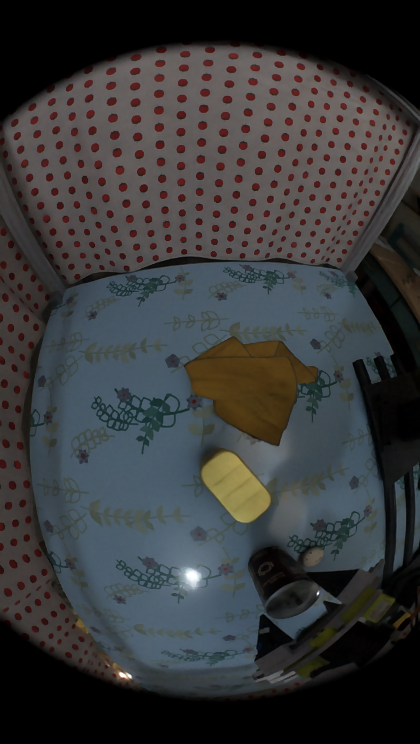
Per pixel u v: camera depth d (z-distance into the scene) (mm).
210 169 246
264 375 327
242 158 222
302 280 464
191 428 301
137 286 410
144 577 188
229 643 115
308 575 132
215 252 446
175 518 242
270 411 312
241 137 178
